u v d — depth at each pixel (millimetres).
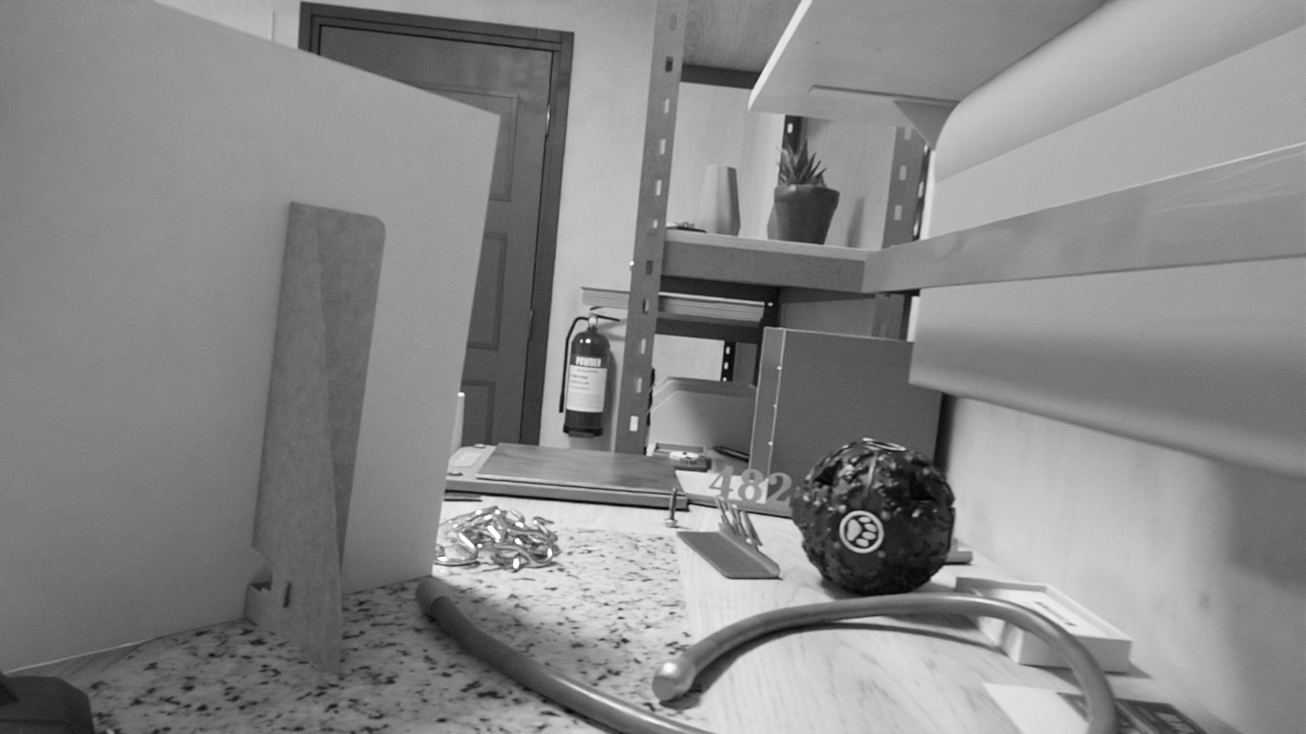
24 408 357
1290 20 237
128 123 362
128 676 384
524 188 3102
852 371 881
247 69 394
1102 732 394
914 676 474
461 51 3048
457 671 422
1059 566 655
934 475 589
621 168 3106
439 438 538
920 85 818
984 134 443
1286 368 227
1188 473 518
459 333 530
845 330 1376
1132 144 310
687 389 1684
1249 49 253
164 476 410
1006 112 419
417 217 486
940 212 502
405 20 3015
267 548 442
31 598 377
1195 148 274
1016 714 435
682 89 3085
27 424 360
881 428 888
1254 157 204
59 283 356
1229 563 476
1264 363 235
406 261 487
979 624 563
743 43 1708
